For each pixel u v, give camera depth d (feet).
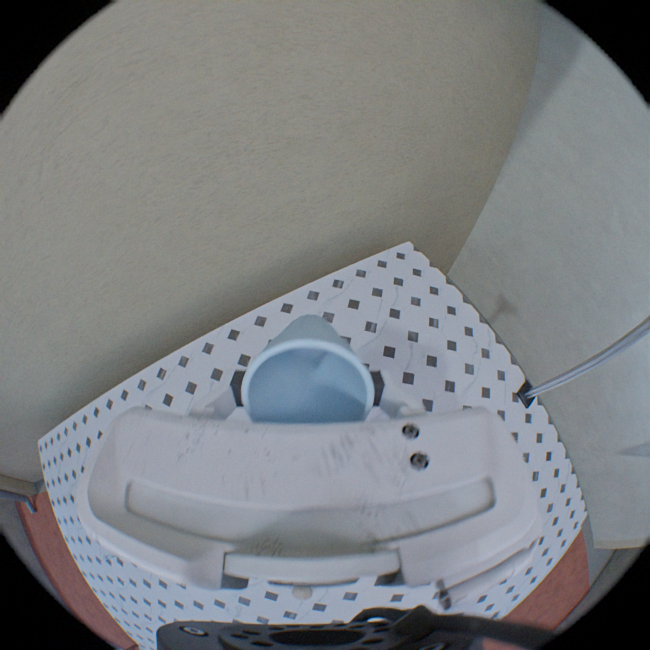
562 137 1.276
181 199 1.182
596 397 2.169
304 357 0.661
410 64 0.926
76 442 1.225
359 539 0.171
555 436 1.336
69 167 0.481
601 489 1.574
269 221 1.745
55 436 1.168
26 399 0.952
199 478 0.209
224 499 0.193
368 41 0.707
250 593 0.829
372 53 0.806
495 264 3.796
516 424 1.458
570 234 2.046
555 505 0.971
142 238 1.197
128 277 1.325
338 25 0.558
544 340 3.267
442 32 0.601
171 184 1.059
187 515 0.168
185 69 0.512
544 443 1.327
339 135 1.367
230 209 1.465
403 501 0.209
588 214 1.579
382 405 0.434
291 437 0.281
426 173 2.103
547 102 1.069
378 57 0.843
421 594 0.802
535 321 3.362
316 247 2.289
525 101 1.367
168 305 1.785
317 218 1.982
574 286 2.315
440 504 0.199
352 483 0.227
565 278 2.443
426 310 2.000
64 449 1.134
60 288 0.908
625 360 1.488
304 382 0.572
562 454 1.227
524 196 2.521
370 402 0.386
